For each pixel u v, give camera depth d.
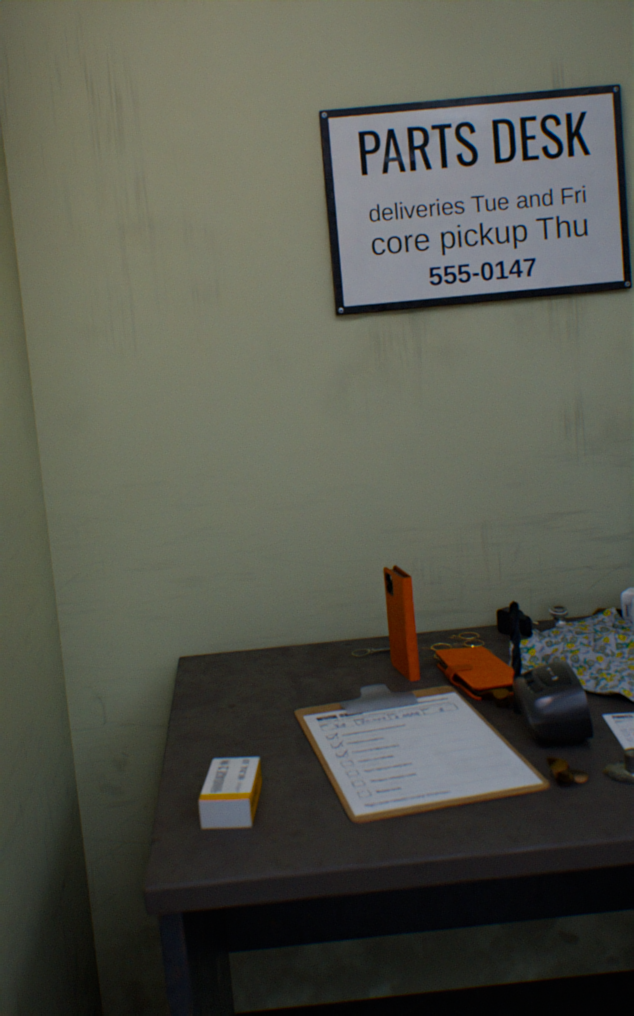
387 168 1.594
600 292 1.636
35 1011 1.282
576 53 1.600
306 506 1.654
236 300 1.620
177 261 1.611
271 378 1.633
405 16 1.587
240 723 1.354
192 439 1.638
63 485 1.639
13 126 1.584
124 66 1.581
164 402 1.631
